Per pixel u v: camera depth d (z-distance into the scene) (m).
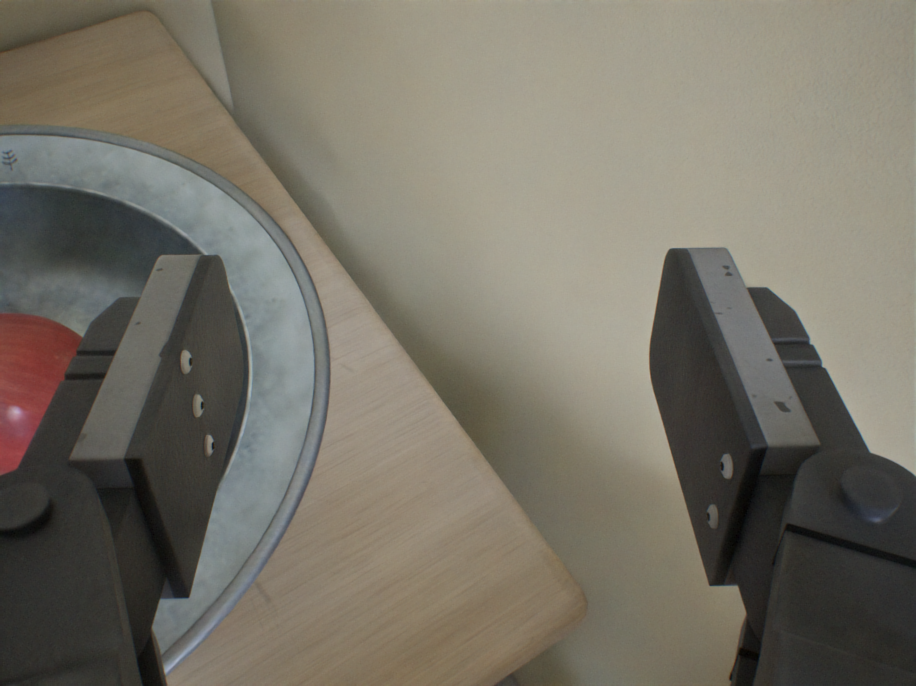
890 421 0.255
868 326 0.246
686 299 0.103
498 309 0.459
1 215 0.447
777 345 0.099
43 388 0.347
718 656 0.416
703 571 0.392
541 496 0.524
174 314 0.097
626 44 0.281
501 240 0.420
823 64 0.221
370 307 0.469
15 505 0.073
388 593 0.376
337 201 0.613
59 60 0.570
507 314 0.452
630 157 0.305
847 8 0.208
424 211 0.486
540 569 0.385
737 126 0.255
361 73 0.477
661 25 0.264
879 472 0.075
